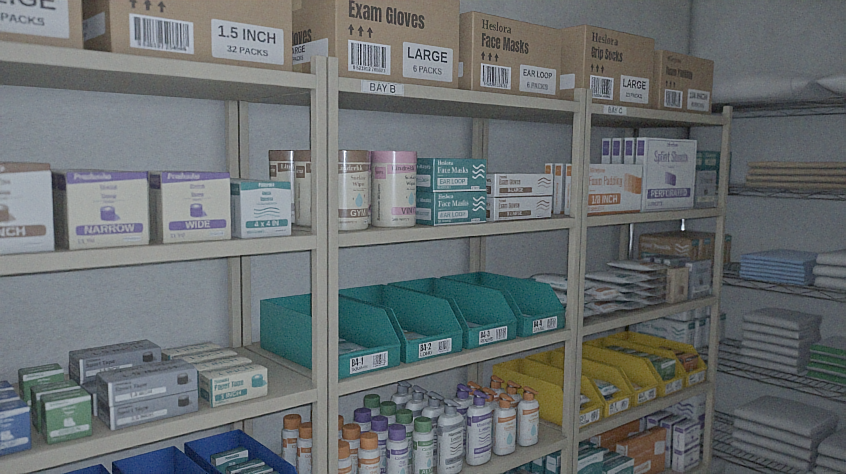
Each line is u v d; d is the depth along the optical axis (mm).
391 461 1761
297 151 1687
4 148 1528
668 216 2416
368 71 1621
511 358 2672
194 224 1356
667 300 2516
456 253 2433
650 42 2336
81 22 1219
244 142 1833
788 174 2551
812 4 2868
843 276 2451
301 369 1682
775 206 3027
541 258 2732
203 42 1363
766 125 3035
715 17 3178
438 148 2335
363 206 1617
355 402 2210
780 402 2842
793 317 2696
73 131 1613
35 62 1136
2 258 1131
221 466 1706
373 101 1771
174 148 1766
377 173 1691
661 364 2567
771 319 2681
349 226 1598
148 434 1311
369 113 2141
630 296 2394
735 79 2664
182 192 1336
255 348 1863
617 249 3057
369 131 2148
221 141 1844
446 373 2456
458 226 1777
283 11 1470
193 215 1353
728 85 2675
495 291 2048
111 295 1701
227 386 1433
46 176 1184
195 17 1348
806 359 2686
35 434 1272
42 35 1183
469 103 1792
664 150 2407
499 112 2104
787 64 2955
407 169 1687
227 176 1390
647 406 2447
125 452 1758
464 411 1991
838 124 2821
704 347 3047
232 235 1453
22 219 1167
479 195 1850
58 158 1598
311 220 1521
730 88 2669
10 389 1299
